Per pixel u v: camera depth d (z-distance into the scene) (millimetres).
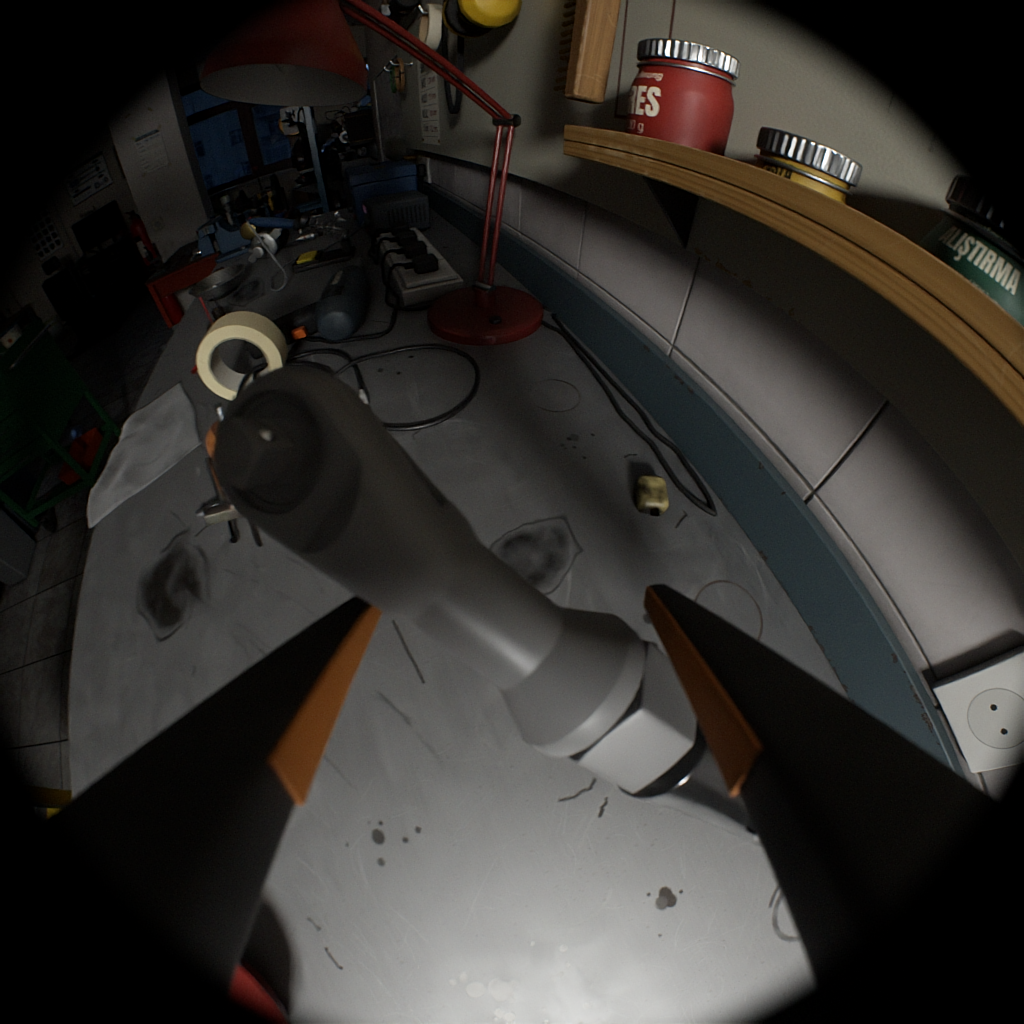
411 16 467
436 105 575
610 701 75
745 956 129
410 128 814
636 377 411
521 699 81
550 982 133
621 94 214
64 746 724
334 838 186
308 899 157
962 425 113
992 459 101
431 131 665
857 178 95
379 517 72
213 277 665
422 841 191
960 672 142
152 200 1493
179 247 1873
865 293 141
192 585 282
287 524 74
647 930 153
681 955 138
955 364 107
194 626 262
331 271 671
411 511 75
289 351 490
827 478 239
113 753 186
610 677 77
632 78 194
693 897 164
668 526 330
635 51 173
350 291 462
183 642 252
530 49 265
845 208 83
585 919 161
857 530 221
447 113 546
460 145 557
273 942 132
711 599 290
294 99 199
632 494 349
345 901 161
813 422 236
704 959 134
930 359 120
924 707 162
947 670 154
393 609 78
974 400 103
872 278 87
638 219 282
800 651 261
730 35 109
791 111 117
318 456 76
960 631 145
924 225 92
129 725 203
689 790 80
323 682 62
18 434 820
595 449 380
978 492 112
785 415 259
